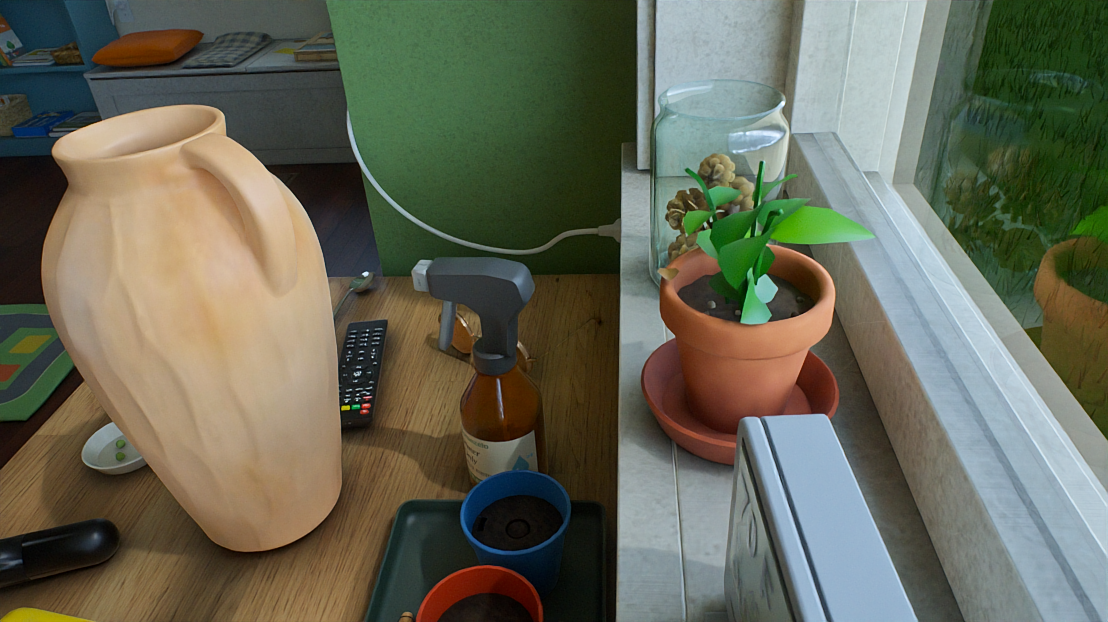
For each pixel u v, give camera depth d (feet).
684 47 2.128
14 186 11.591
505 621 1.630
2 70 11.787
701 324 1.188
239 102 11.198
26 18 12.247
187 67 11.024
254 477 1.816
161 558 2.065
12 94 12.977
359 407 2.450
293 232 1.588
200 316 1.532
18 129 12.404
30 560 1.958
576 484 2.195
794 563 0.724
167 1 11.992
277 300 1.627
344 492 2.227
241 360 1.613
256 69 10.840
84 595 1.979
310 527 2.045
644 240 2.000
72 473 2.367
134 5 12.069
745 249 1.098
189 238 1.507
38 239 9.968
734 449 1.249
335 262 8.931
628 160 2.455
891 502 1.219
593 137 3.037
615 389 2.541
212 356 1.582
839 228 1.140
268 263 1.563
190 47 11.625
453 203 3.247
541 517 1.862
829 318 1.214
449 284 1.872
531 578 1.781
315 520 2.048
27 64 11.827
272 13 11.957
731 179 1.673
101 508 2.235
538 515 1.868
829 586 0.701
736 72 2.153
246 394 1.662
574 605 1.848
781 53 2.115
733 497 0.975
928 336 1.288
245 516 1.893
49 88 12.862
